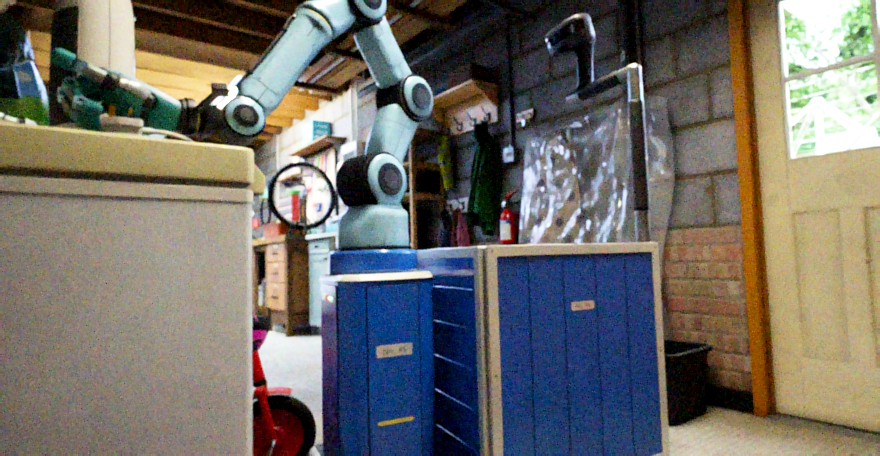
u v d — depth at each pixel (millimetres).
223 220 788
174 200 749
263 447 1545
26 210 644
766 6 2040
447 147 3546
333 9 1073
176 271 744
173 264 742
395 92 1205
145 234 723
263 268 6129
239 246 800
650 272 1165
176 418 731
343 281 1013
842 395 1822
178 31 3691
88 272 679
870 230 1775
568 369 1037
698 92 2199
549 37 1380
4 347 623
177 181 758
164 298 732
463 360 1038
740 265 2052
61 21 998
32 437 633
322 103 5509
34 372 638
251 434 796
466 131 3442
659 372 1151
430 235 3791
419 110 1224
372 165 1096
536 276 1021
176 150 752
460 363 1050
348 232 1092
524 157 3027
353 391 997
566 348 1040
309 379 2832
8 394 622
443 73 3693
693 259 2205
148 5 3232
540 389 1006
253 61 4403
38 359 642
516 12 2867
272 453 1553
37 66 4140
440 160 3523
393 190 1128
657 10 2359
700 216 2184
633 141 1198
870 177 1768
